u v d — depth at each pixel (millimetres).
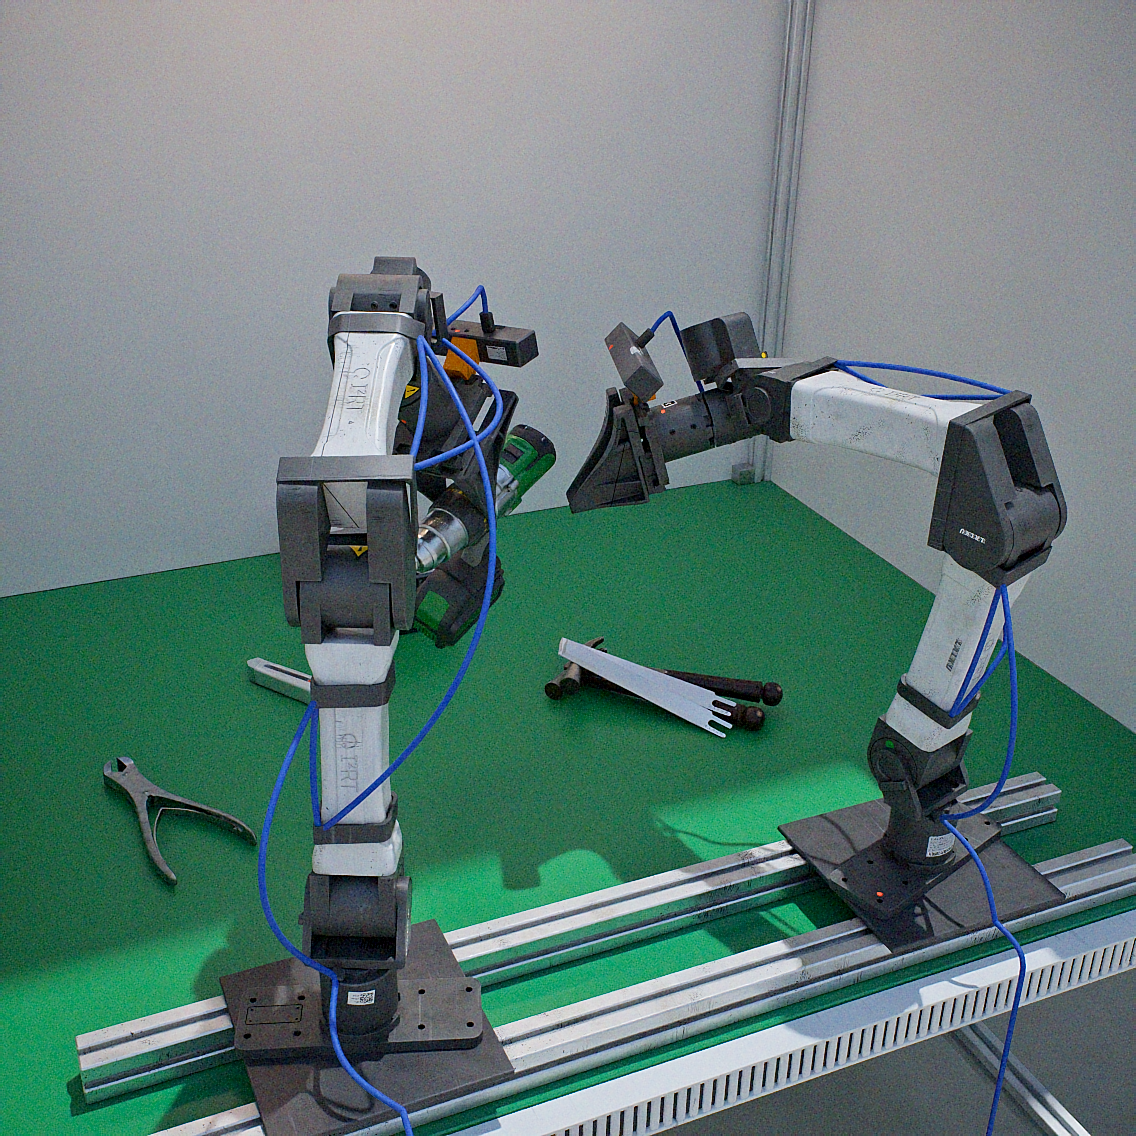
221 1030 1169
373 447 1026
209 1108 1145
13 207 1725
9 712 1668
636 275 2109
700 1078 1185
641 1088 1174
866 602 1954
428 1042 1140
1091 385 1639
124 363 1858
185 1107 1146
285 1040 1136
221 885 1393
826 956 1257
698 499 2264
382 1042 1136
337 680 1050
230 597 1936
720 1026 1231
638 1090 1172
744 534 2148
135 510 1949
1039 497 1171
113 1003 1248
